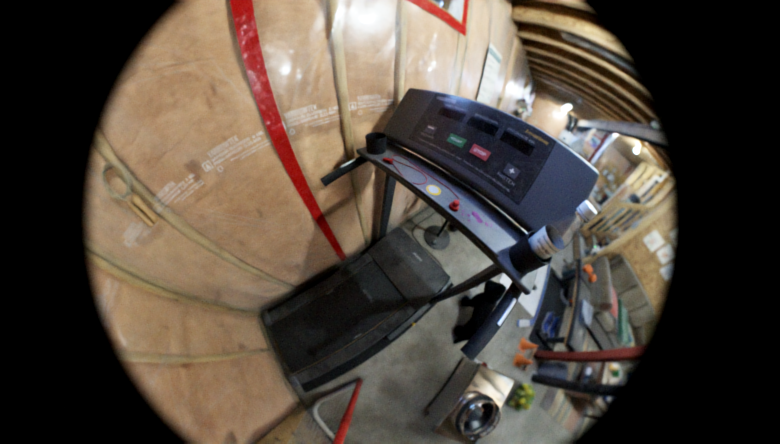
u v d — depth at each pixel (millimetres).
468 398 401
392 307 978
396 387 669
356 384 620
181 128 138
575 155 154
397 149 581
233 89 195
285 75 270
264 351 683
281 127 376
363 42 300
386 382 701
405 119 511
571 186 174
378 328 872
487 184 340
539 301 916
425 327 988
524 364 523
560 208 201
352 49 309
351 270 1163
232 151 304
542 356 487
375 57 363
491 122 308
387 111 613
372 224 1248
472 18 284
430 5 211
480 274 574
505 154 296
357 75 401
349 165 597
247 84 217
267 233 605
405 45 362
